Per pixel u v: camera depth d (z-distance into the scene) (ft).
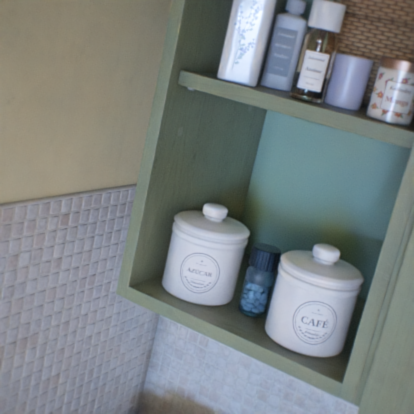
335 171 3.649
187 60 2.975
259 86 3.016
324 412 3.914
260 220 3.893
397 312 2.480
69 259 3.411
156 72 3.585
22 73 2.807
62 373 3.668
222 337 2.920
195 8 2.906
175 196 3.243
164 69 2.907
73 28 2.975
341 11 2.694
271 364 2.822
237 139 3.602
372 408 2.569
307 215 3.753
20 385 3.401
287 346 2.861
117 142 3.485
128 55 3.347
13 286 3.124
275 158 3.805
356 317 3.381
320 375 2.723
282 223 3.830
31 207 3.062
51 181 3.154
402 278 2.457
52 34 2.882
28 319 3.287
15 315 3.199
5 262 3.037
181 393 4.375
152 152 2.985
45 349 3.475
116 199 3.591
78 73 3.086
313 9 2.715
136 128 3.586
